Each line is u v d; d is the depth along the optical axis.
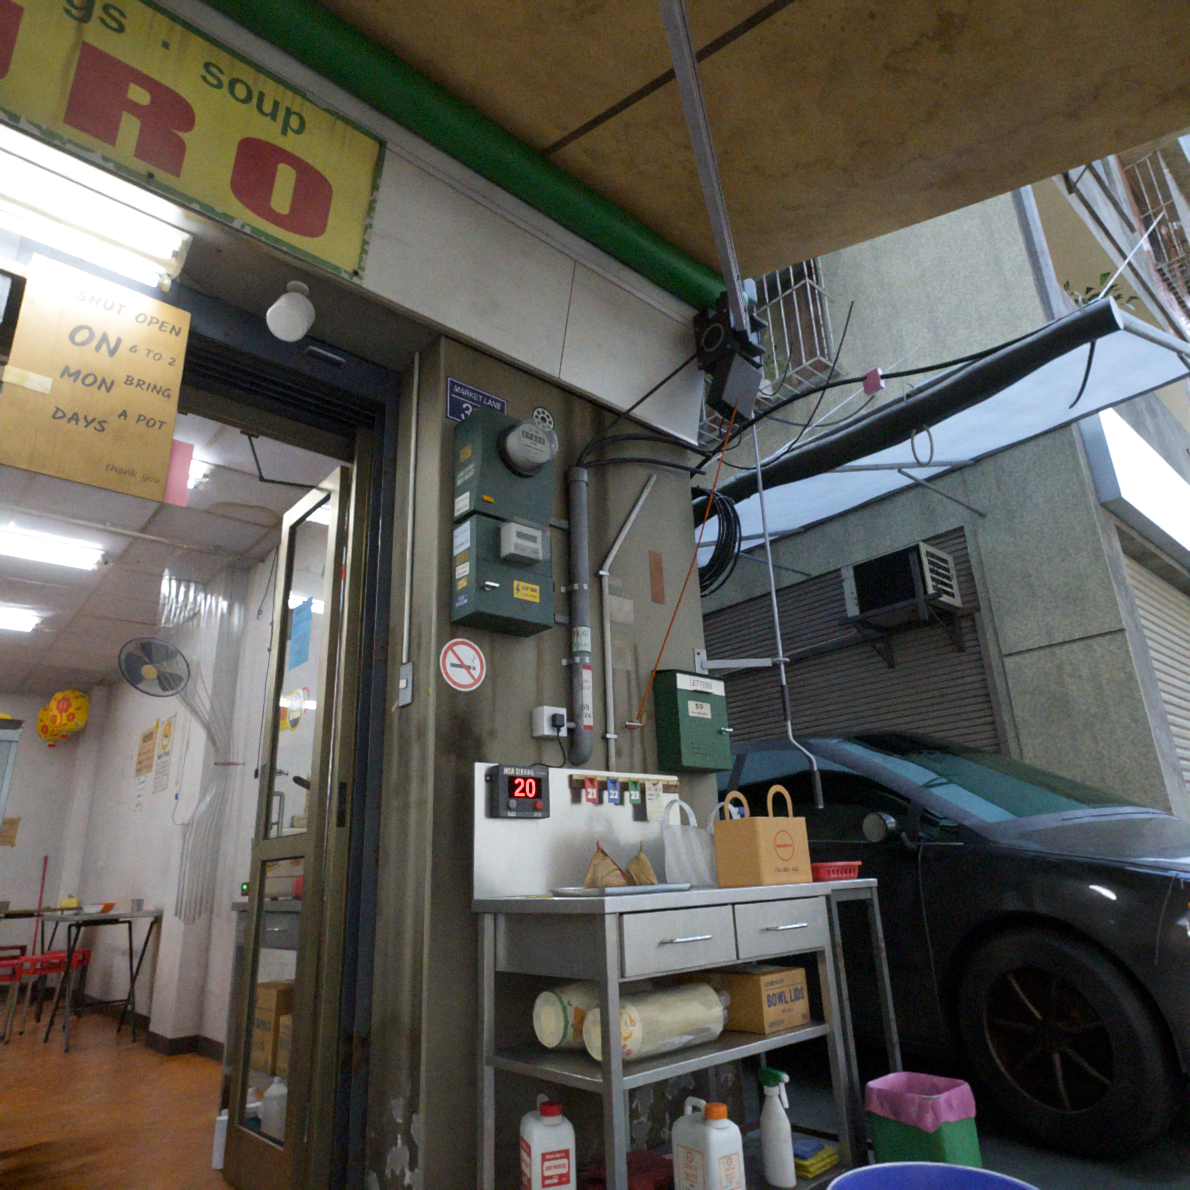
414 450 2.505
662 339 3.141
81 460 1.963
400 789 2.196
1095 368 3.591
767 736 6.466
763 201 2.662
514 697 2.340
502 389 2.647
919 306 6.083
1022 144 2.261
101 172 1.908
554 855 2.175
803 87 2.150
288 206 2.185
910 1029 2.848
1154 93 2.012
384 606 2.440
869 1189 1.289
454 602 2.262
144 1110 3.310
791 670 6.399
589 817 2.291
